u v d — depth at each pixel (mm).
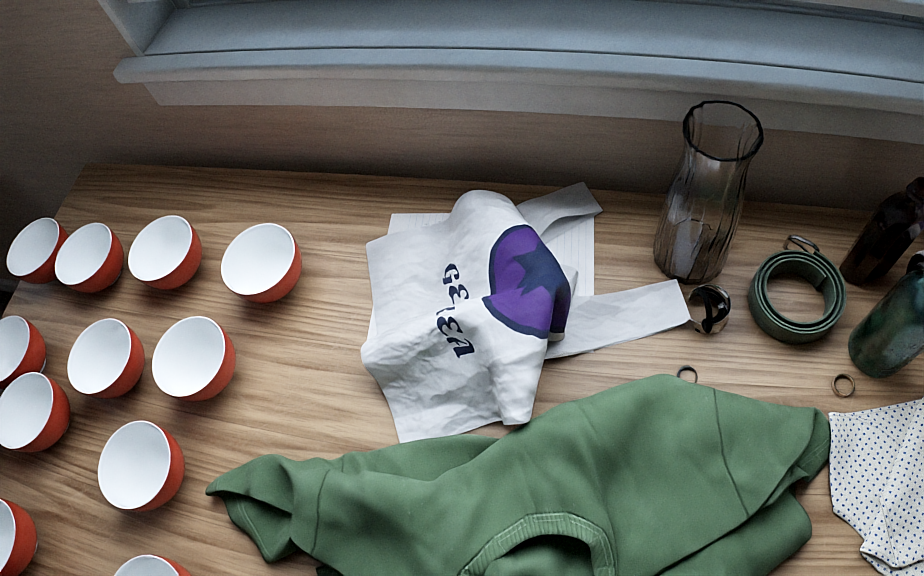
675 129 639
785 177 681
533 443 493
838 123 575
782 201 722
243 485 515
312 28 610
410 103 636
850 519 485
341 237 683
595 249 655
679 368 578
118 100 701
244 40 611
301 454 551
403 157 744
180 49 615
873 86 520
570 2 601
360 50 582
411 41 584
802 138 621
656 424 500
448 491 469
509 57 561
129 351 557
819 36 559
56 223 656
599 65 548
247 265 646
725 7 586
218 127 731
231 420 571
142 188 747
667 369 579
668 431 492
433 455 520
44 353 594
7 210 1059
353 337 615
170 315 640
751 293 596
